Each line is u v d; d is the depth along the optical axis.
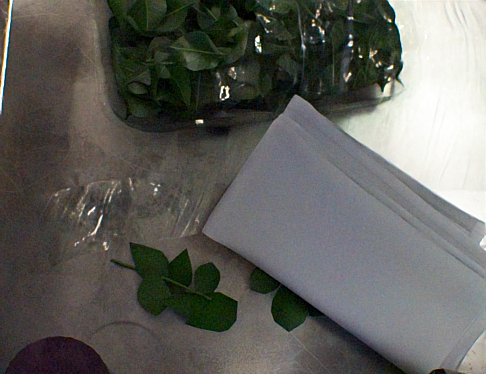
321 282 1.122
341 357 1.187
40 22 1.262
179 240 1.209
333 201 1.122
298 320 1.192
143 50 1.202
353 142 1.135
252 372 1.178
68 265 1.196
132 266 1.195
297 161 1.120
